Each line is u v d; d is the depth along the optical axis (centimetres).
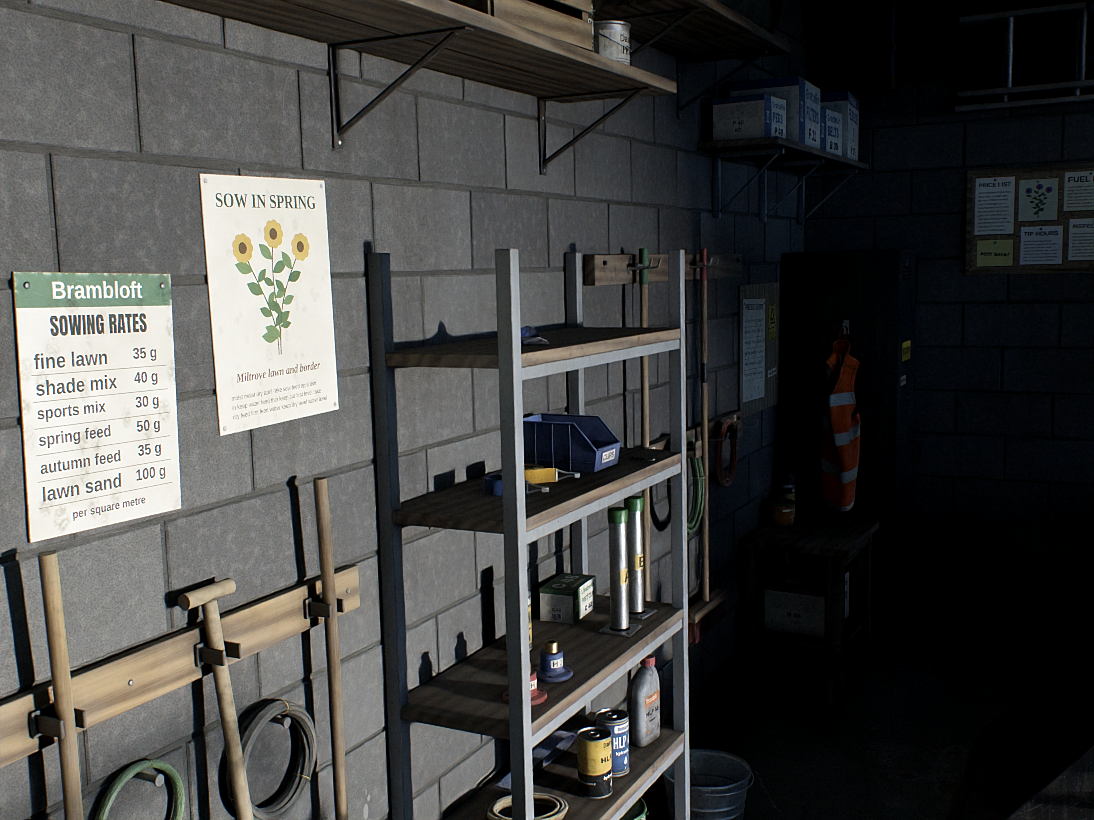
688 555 421.1
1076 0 481.3
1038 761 404.8
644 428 359.6
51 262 172.2
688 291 411.0
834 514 513.1
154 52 188.3
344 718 240.5
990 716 455.1
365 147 239.5
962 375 520.7
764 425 499.7
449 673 271.9
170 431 193.6
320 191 226.5
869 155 527.3
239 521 210.1
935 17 507.2
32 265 169.3
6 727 165.8
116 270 183.0
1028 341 506.3
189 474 198.6
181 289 195.4
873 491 503.8
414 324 257.8
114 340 182.4
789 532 481.4
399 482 247.9
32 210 169.0
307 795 230.7
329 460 232.7
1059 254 495.3
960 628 535.3
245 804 200.4
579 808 279.4
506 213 292.9
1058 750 411.1
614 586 297.3
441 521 240.4
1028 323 505.3
